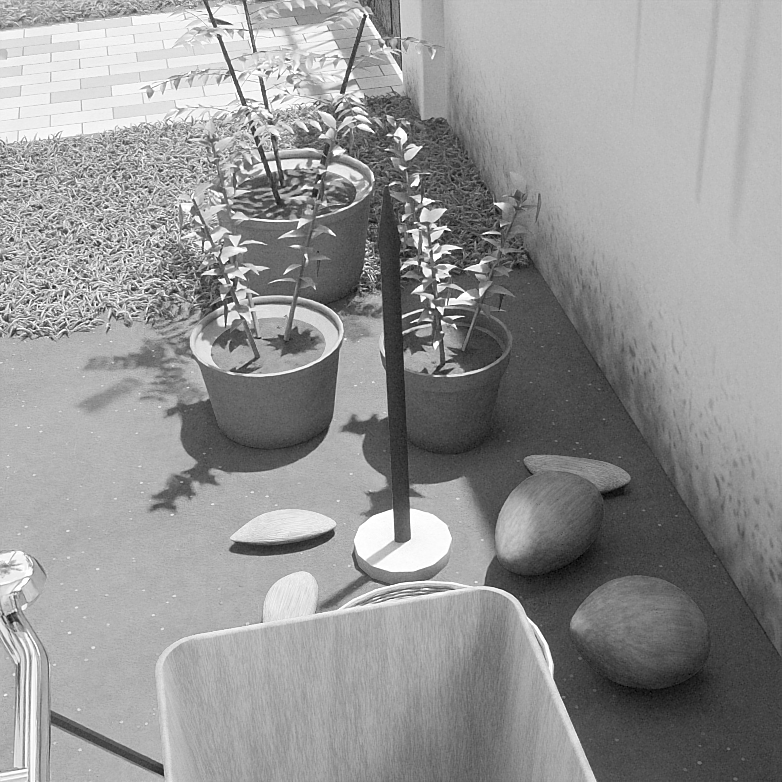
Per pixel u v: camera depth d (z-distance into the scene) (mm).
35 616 2379
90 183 3816
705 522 2465
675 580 2387
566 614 2327
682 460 2538
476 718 1021
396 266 2139
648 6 2364
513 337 3082
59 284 3368
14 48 4862
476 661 996
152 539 2541
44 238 3540
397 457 2348
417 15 3956
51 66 4689
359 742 1012
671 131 2348
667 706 2144
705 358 2351
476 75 3654
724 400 2295
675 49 2275
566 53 2858
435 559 2416
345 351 3063
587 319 2996
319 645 961
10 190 3819
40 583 865
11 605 850
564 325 3116
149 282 3338
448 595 964
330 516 2576
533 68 3115
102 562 2492
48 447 2802
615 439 2742
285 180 3302
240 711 975
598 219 2815
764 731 2093
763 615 2263
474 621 979
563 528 2313
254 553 2496
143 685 2230
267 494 2640
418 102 4134
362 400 2897
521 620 939
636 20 2431
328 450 2752
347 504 2604
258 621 2345
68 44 4871
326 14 5022
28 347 3136
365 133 4025
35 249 3513
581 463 2613
